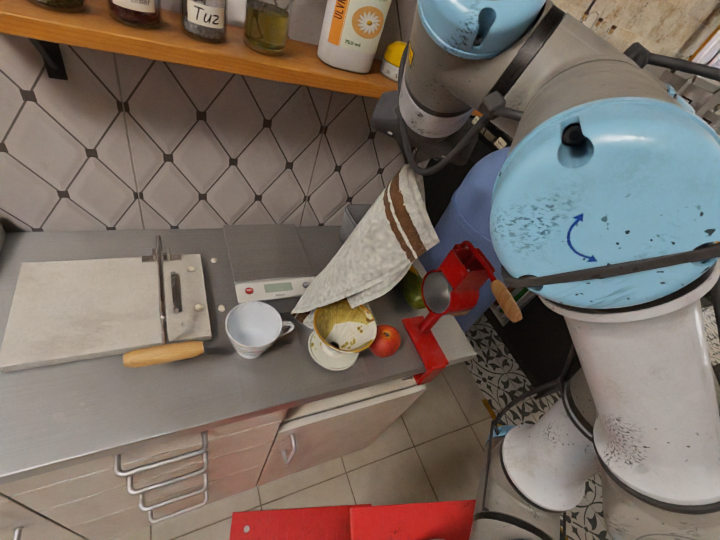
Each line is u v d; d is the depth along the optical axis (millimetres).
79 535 847
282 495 1261
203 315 640
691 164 83
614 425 175
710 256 92
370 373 692
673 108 93
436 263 1641
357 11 498
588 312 134
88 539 911
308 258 849
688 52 4099
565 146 107
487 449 459
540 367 1837
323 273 670
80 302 587
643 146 85
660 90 117
